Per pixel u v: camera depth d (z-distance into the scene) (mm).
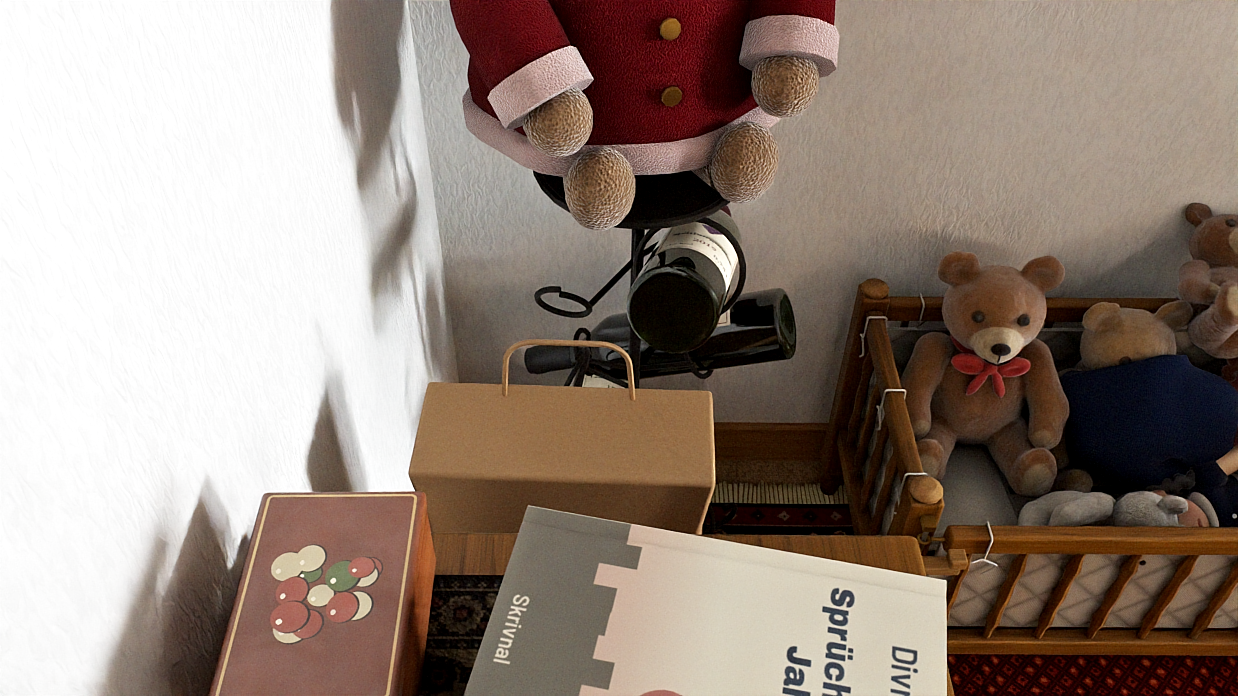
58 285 394
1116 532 1033
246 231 597
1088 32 1080
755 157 837
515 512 727
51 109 388
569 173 820
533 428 726
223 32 559
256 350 615
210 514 545
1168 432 1148
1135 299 1247
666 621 431
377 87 927
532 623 430
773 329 1081
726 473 1516
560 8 778
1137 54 1097
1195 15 1067
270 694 453
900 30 1079
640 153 838
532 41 754
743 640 426
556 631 428
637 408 740
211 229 544
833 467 1433
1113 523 1112
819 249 1277
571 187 819
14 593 366
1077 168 1195
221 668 461
